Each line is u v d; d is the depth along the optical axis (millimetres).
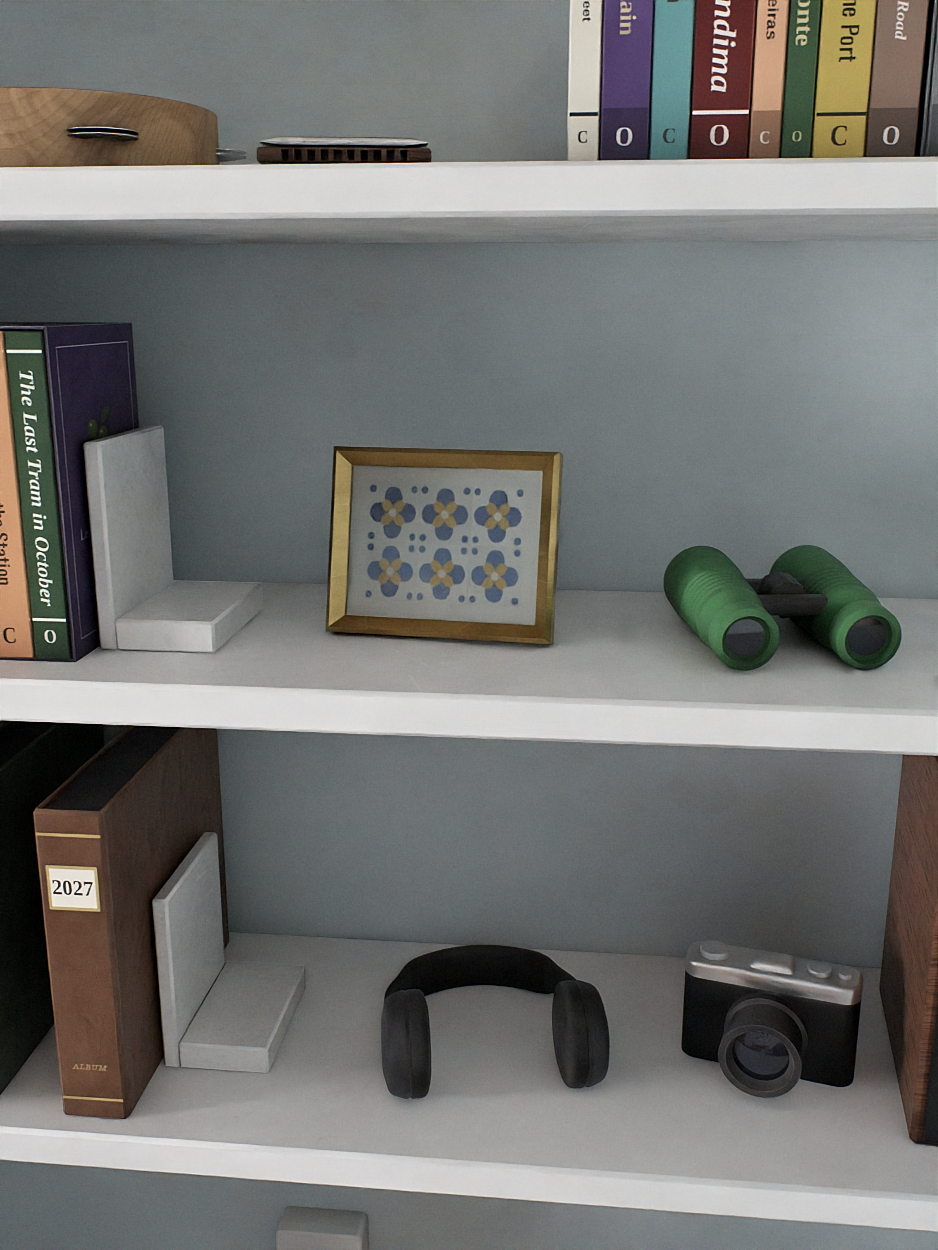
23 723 974
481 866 1074
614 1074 908
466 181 651
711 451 958
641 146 674
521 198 650
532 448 973
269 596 972
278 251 954
